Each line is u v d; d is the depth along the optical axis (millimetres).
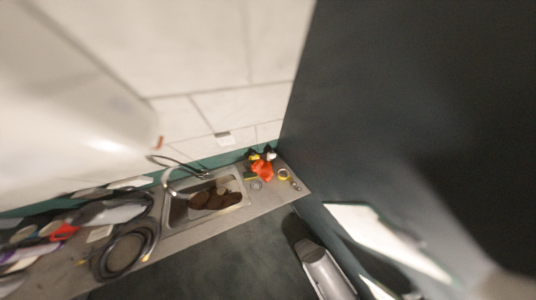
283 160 866
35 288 417
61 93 122
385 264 390
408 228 269
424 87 162
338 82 263
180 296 863
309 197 732
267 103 446
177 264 991
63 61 139
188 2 185
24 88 100
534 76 106
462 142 155
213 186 849
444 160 175
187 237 521
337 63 247
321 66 281
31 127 108
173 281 919
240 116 456
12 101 95
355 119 266
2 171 127
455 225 196
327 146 385
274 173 772
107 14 170
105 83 183
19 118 101
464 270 212
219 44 244
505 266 169
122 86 217
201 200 750
